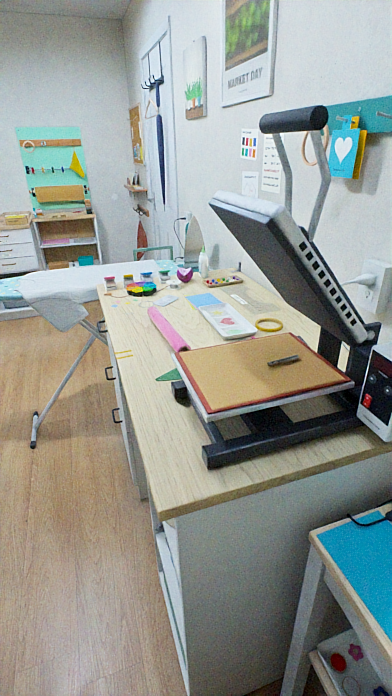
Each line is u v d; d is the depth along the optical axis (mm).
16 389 2478
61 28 3091
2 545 1500
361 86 875
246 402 641
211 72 1653
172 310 1320
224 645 890
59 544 1499
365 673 829
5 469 1858
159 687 1096
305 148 1113
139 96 3058
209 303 1366
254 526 704
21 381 2563
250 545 729
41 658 1164
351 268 1012
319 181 1077
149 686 1098
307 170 1122
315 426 707
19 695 1086
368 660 850
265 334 1138
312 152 1085
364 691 802
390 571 637
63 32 3106
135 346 1087
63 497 1701
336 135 912
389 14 774
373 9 809
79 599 1314
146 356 1033
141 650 1177
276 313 1278
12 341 3103
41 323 3414
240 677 1008
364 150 899
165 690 1089
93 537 1523
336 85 950
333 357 871
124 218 3928
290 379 700
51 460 1905
